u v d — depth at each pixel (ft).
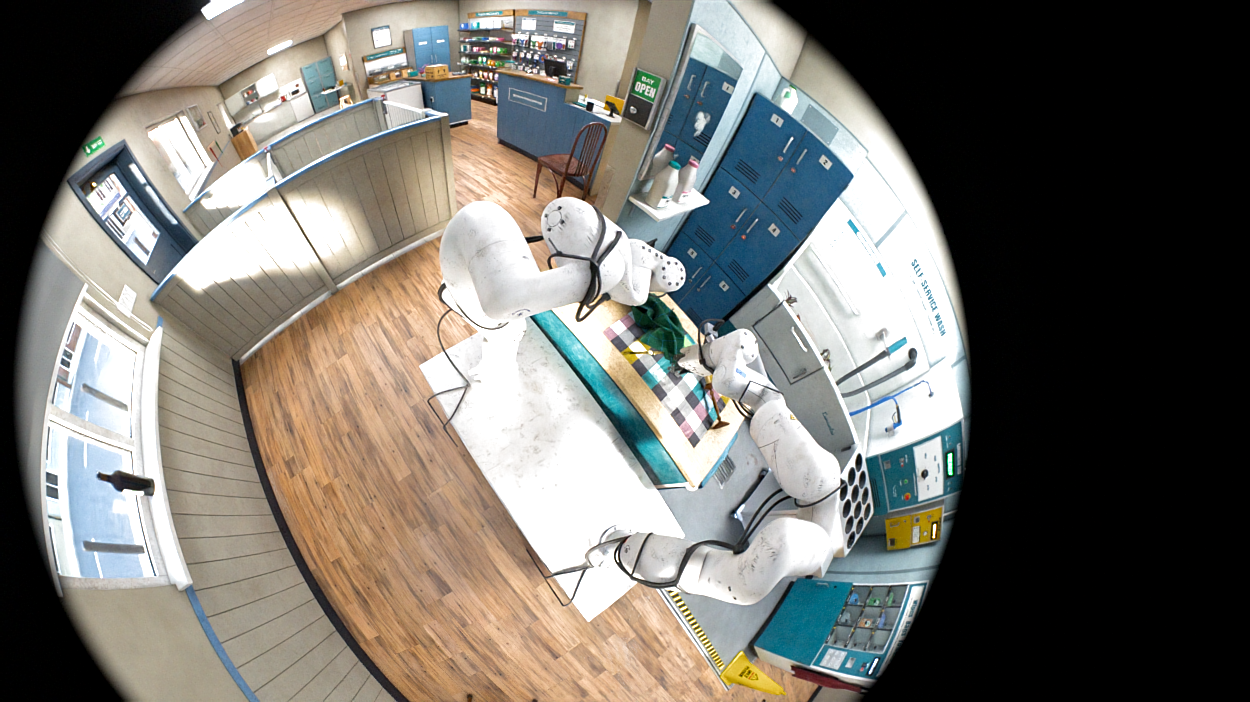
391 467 5.006
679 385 2.447
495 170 8.419
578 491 2.518
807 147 1.134
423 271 6.572
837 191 1.122
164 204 2.857
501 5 5.407
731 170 2.707
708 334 1.879
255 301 4.864
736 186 2.840
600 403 2.960
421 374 5.637
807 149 1.159
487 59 9.861
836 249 2.363
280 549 3.843
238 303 4.533
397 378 5.602
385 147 4.031
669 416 2.343
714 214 3.624
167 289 2.803
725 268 4.124
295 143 5.101
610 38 4.800
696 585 1.051
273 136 13.836
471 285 1.294
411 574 4.347
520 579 4.361
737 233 3.463
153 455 1.862
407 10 5.604
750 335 1.353
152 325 2.593
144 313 2.369
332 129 5.492
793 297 3.686
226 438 4.018
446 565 4.432
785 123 1.176
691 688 3.072
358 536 4.538
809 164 1.312
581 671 3.618
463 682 3.558
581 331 2.619
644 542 1.397
